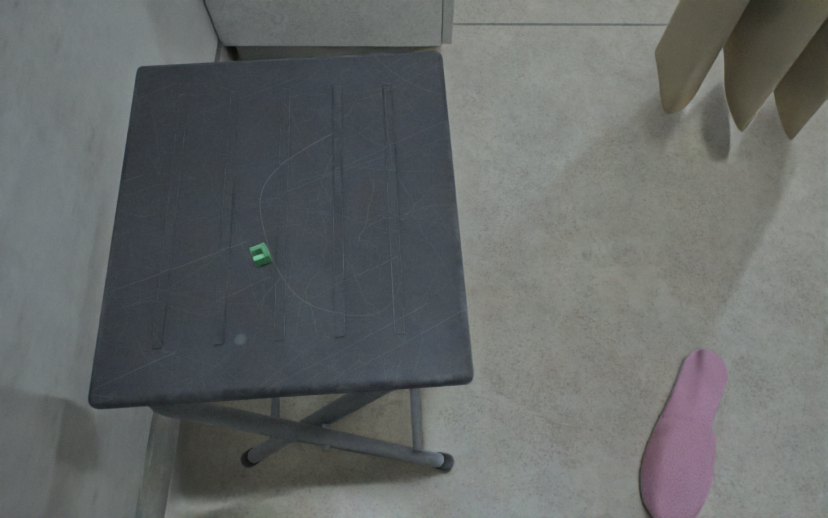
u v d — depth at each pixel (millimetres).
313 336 519
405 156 590
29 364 604
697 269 1054
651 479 886
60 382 655
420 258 548
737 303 1029
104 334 519
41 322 622
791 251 1067
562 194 1111
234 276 541
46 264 630
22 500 594
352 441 731
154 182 578
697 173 1129
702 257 1062
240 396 503
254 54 1200
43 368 626
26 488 599
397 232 557
